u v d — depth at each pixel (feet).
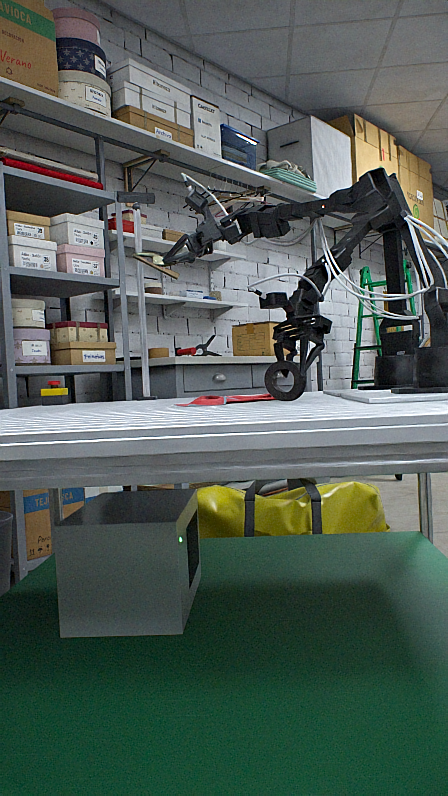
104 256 9.286
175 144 10.818
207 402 4.335
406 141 18.768
